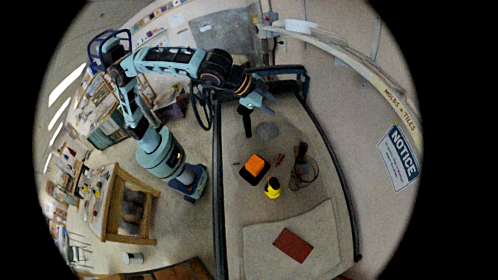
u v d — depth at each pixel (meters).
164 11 1.032
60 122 1.232
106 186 0.714
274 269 0.269
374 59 0.108
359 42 0.138
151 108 2.251
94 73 1.227
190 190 1.178
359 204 0.278
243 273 0.286
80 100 1.546
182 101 2.174
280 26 0.405
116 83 0.274
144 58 0.230
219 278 0.297
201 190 1.289
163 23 1.225
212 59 0.228
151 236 1.132
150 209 1.239
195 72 0.250
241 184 0.497
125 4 0.423
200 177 1.252
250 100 0.297
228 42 1.705
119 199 0.822
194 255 0.964
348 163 0.389
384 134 0.156
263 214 0.408
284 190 0.438
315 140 0.518
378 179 0.185
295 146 0.528
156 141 0.704
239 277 0.278
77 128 2.385
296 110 0.656
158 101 1.996
